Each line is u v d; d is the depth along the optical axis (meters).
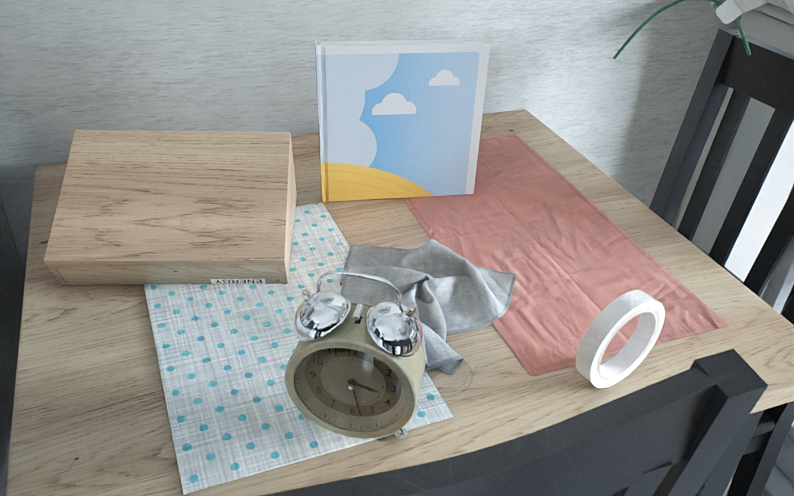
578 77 1.314
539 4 1.202
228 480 0.591
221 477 0.593
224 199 0.801
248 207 0.797
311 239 0.892
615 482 0.476
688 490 0.547
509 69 1.252
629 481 0.486
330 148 0.925
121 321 0.752
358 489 0.388
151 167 0.816
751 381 0.473
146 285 0.801
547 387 0.700
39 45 0.968
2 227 1.034
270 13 1.054
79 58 0.995
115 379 0.683
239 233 0.780
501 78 1.257
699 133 1.194
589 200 1.007
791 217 1.051
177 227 0.778
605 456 0.448
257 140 0.846
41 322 0.745
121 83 1.034
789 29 1.247
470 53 0.883
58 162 1.032
